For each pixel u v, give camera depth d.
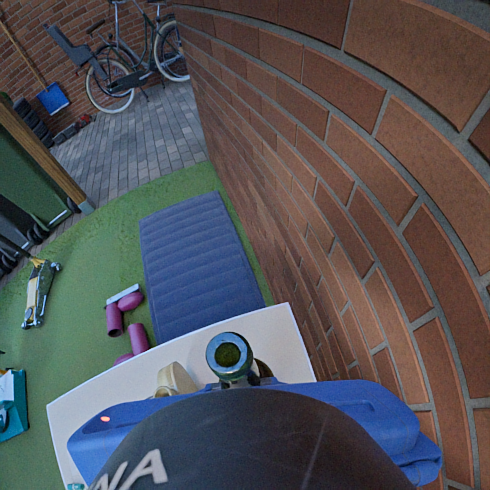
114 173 1.058
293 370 0.358
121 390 0.377
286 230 0.484
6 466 1.204
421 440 0.098
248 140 0.350
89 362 1.111
